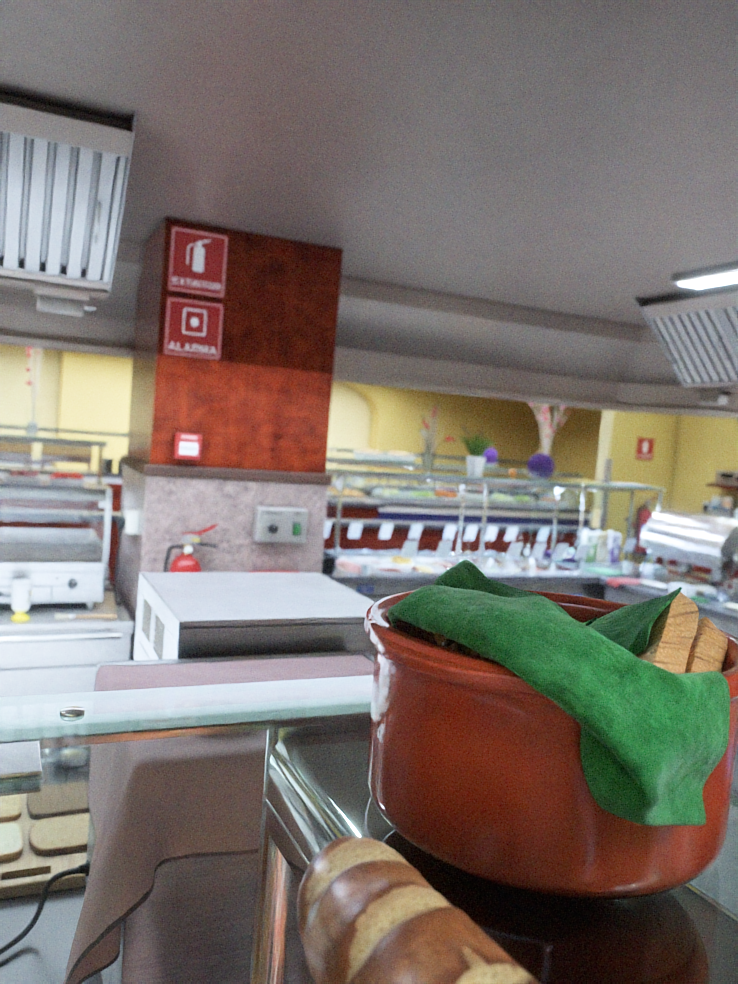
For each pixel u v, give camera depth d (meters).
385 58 1.537
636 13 1.312
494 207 2.441
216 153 2.153
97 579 3.018
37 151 1.918
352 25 1.423
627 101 1.640
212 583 1.534
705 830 0.414
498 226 2.648
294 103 1.783
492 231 2.716
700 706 0.379
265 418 3.081
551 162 2.021
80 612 2.963
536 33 1.400
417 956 0.276
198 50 1.565
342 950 0.293
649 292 3.511
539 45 1.441
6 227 2.034
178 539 2.972
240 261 2.988
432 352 4.176
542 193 2.271
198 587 1.486
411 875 0.334
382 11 1.368
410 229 2.774
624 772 0.364
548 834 0.391
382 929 0.297
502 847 0.398
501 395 4.343
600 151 1.922
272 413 3.090
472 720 0.403
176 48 1.564
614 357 4.512
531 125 1.800
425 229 2.759
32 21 1.501
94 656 2.865
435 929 0.288
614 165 2.008
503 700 0.394
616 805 0.366
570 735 0.386
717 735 0.384
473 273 3.407
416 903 0.310
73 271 2.170
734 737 0.430
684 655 0.447
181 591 1.439
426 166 2.124
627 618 0.496
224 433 3.019
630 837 0.391
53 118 1.868
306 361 3.129
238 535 3.066
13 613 2.872
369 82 1.647
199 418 2.975
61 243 2.103
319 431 3.177
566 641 0.384
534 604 0.415
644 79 1.539
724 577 4.539
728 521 4.455
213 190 2.497
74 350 3.428
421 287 3.812
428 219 2.631
